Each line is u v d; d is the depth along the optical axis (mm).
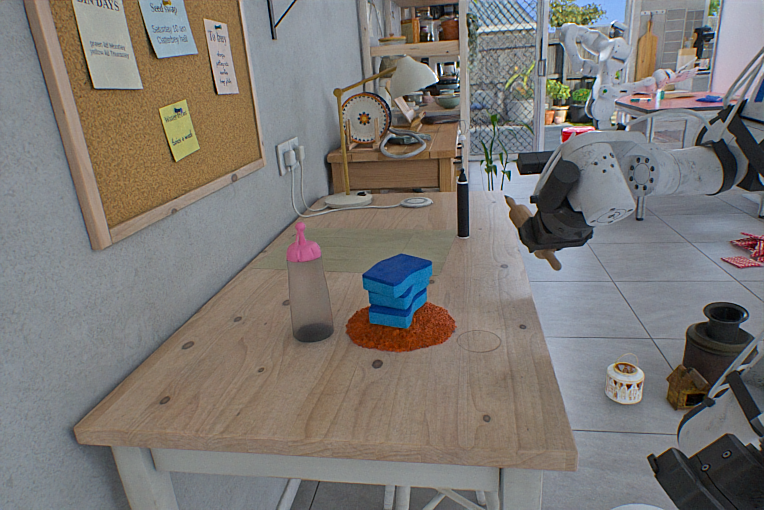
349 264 1105
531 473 582
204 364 757
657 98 3979
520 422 589
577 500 1376
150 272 823
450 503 1395
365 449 579
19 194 584
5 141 567
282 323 865
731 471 360
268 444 598
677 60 5250
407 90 1409
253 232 1221
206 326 874
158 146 830
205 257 996
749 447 379
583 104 9193
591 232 865
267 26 1322
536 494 593
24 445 587
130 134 761
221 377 721
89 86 679
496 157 6149
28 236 595
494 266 1041
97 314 704
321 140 1802
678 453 390
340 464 639
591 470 1472
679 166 706
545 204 734
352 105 1841
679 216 3629
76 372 666
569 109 9655
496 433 575
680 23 5300
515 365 700
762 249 2783
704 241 3133
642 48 5410
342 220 1438
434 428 590
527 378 669
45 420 616
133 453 666
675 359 1967
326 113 1871
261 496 1250
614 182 666
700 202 3919
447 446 562
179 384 711
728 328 1688
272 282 1040
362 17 2422
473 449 557
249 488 1182
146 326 811
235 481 1112
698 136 791
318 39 1780
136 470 676
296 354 766
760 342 2039
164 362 770
